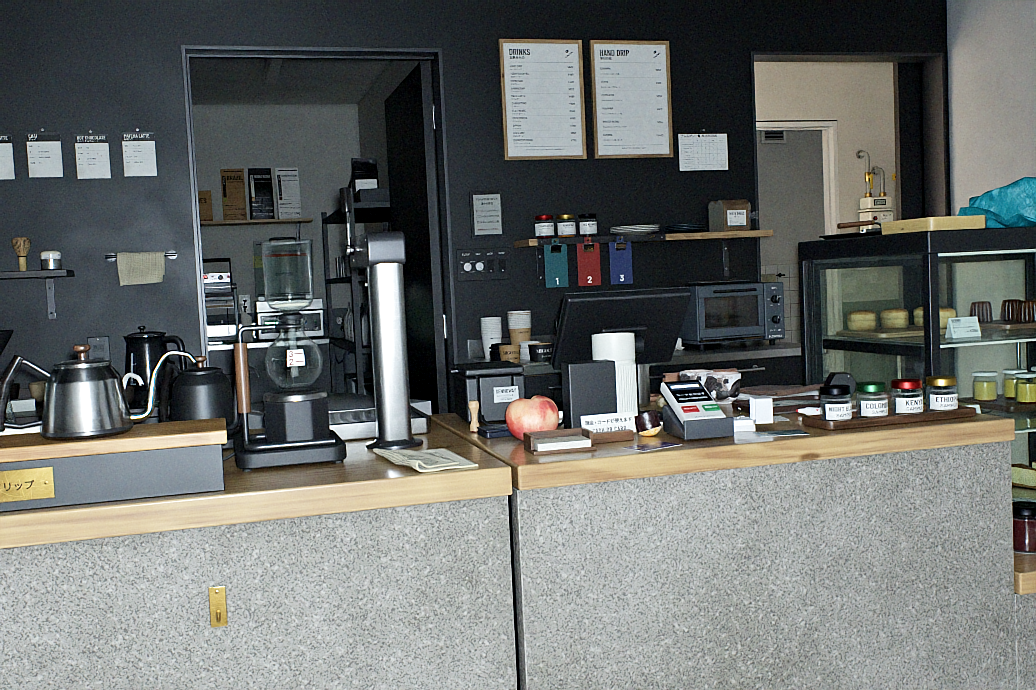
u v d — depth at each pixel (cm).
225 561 157.9
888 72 653.9
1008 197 229.9
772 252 801.6
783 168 800.9
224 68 580.4
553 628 170.2
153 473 154.6
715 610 177.8
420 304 436.8
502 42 399.0
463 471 164.1
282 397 177.1
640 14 415.3
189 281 374.9
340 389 719.6
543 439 180.1
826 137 650.5
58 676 152.4
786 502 180.4
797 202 805.3
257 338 661.3
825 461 182.1
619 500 172.3
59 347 364.5
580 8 408.7
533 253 408.0
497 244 404.1
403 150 452.0
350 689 163.7
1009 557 193.0
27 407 335.7
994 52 426.4
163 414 208.8
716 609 177.8
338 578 162.5
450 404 412.4
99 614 153.5
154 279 366.3
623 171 416.3
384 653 164.9
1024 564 197.9
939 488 188.4
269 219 676.0
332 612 162.5
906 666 188.2
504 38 401.3
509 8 401.3
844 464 183.1
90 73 363.4
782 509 180.3
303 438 177.7
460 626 168.0
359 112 707.5
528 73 402.8
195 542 156.6
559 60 405.9
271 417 178.3
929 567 188.6
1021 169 416.2
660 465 172.7
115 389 157.2
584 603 171.5
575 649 171.4
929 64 459.2
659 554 174.6
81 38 362.2
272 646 160.3
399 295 189.8
